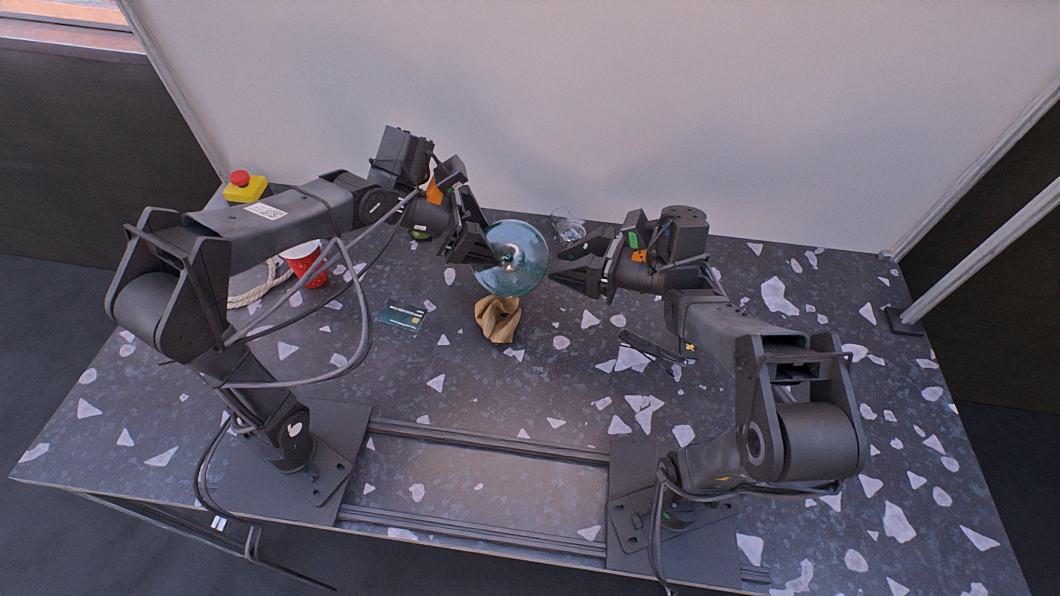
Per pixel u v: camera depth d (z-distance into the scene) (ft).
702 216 2.180
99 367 2.914
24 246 6.524
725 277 3.458
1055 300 4.412
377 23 2.758
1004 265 4.190
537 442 2.663
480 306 3.100
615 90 2.887
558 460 2.677
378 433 2.734
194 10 2.838
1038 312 4.562
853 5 2.382
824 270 3.523
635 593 4.657
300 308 3.199
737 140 3.042
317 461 2.517
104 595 4.519
